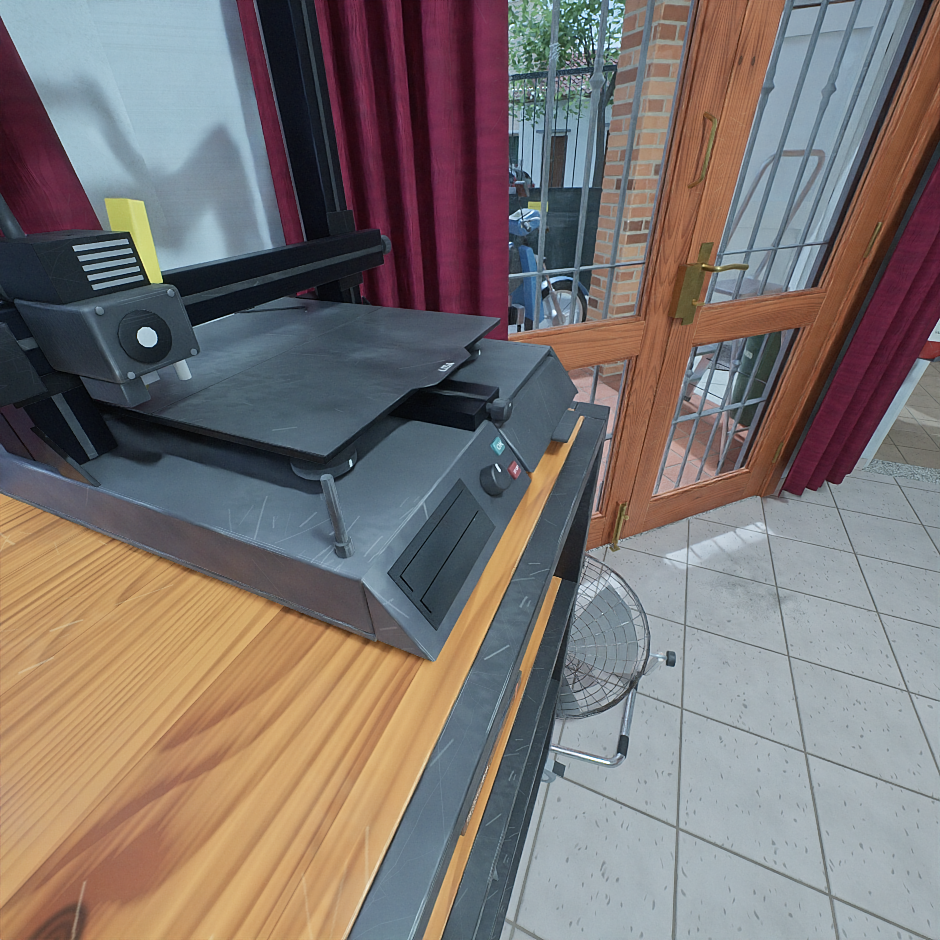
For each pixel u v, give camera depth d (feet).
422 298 2.771
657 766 3.716
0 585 1.079
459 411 1.188
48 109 1.950
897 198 4.432
